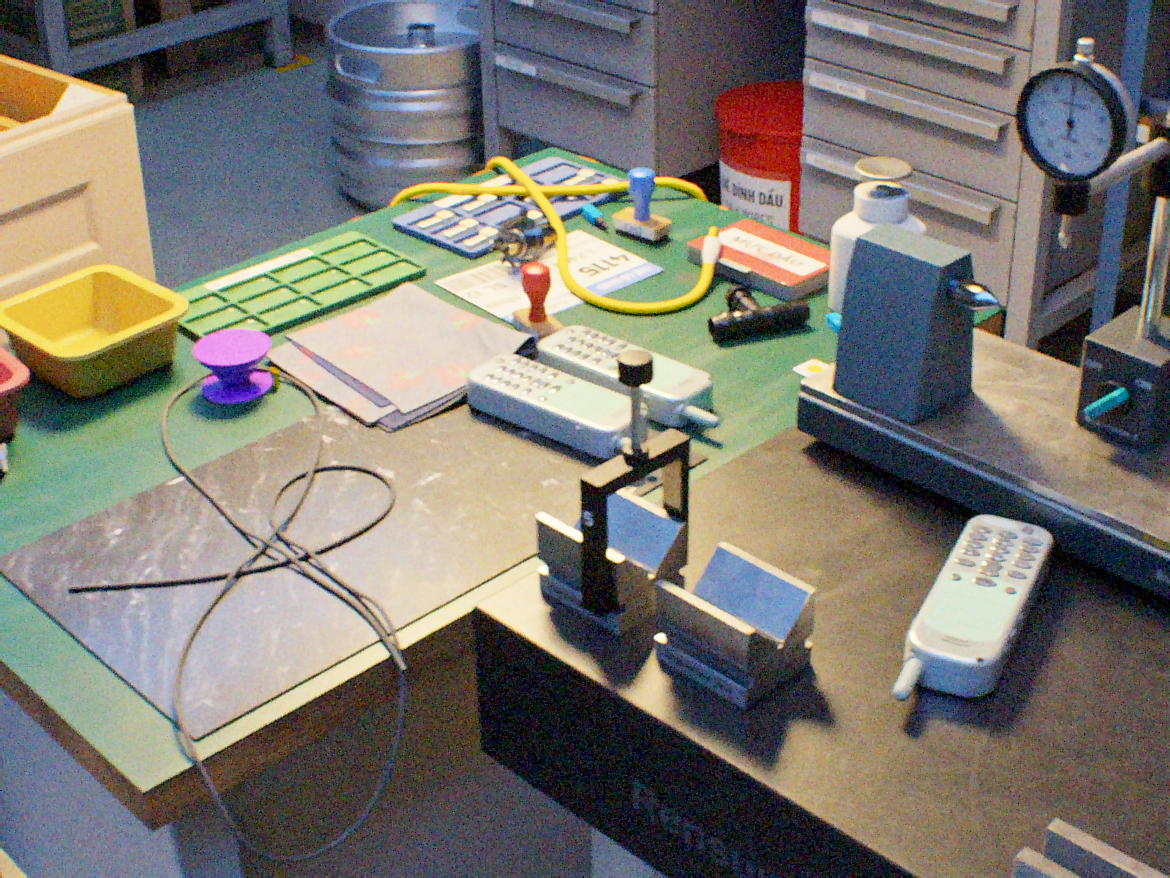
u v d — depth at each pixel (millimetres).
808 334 1271
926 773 778
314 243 1432
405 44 3512
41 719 928
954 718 811
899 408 976
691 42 3047
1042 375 1021
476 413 1174
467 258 1399
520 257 1378
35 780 1196
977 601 853
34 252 1854
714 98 3146
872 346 978
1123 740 792
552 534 884
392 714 995
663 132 3079
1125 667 840
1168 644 855
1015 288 2604
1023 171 2513
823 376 1024
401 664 938
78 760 907
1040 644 859
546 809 1215
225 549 1035
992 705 819
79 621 972
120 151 1890
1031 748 790
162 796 860
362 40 3639
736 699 823
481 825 1167
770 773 781
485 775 1150
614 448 1109
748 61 3178
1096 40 2554
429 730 1091
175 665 936
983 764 782
